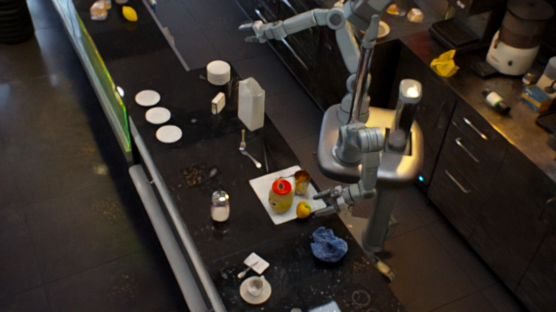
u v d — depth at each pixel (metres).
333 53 4.130
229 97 3.210
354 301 2.431
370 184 2.554
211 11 5.535
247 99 2.997
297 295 2.433
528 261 3.325
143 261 3.622
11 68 4.786
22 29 4.940
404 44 3.729
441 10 3.917
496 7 3.529
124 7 3.658
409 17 3.956
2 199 3.892
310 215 2.722
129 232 3.763
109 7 3.751
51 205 3.878
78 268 3.568
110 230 3.766
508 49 3.441
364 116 3.035
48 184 3.996
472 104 3.353
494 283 3.671
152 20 3.713
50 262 3.588
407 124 2.830
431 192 3.931
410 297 3.562
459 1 3.488
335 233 2.660
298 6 4.388
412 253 3.781
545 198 3.090
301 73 4.640
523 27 3.421
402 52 3.803
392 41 3.829
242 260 2.532
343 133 2.696
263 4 4.926
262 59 5.085
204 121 3.115
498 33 3.509
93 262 3.601
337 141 2.818
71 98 4.592
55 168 4.096
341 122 3.057
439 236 3.887
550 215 3.093
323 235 2.612
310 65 4.466
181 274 3.162
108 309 3.397
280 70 4.996
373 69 3.917
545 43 3.685
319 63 4.354
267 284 2.440
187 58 5.028
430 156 3.833
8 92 4.592
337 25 2.905
